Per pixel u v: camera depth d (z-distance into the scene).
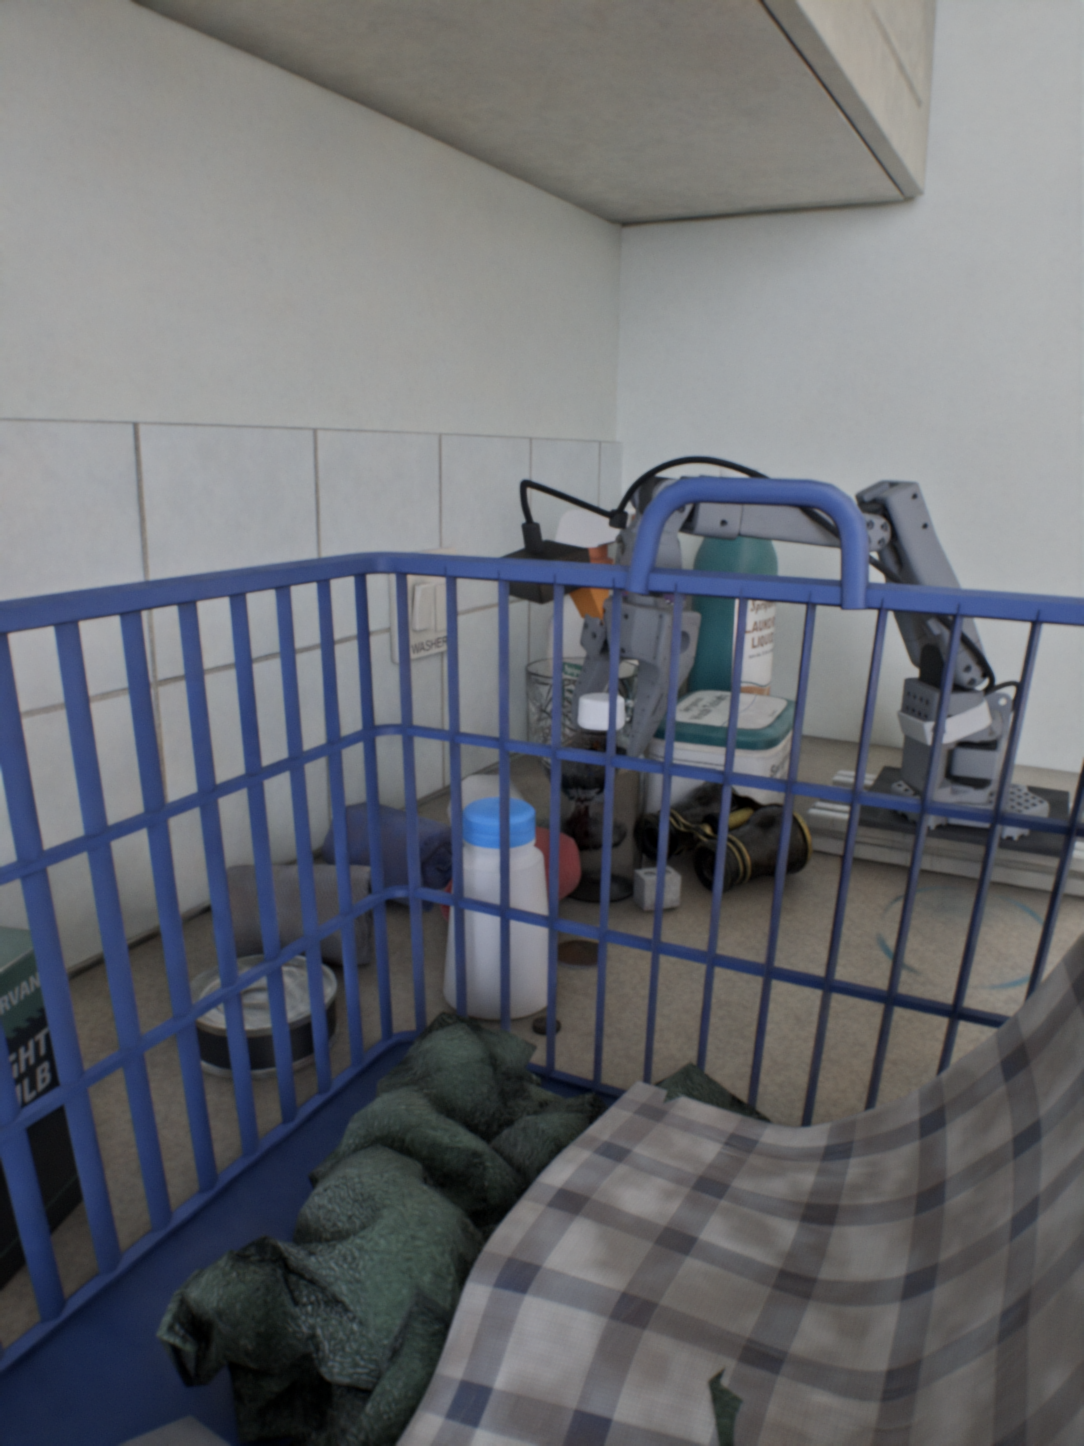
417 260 0.779
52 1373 0.311
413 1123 0.349
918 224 0.945
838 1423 0.217
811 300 1.006
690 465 1.103
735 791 0.758
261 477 0.654
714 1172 0.320
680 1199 0.302
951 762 0.714
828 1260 0.276
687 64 0.616
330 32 0.572
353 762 0.779
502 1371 0.244
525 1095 0.412
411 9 0.541
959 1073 0.317
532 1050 0.413
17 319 0.499
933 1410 0.206
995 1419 0.190
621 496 1.148
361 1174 0.305
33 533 0.515
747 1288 0.264
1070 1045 0.274
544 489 0.627
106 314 0.544
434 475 0.823
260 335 0.647
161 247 0.570
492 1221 0.334
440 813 0.843
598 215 1.021
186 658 0.380
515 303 0.913
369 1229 0.289
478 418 0.885
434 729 0.483
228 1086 0.472
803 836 0.701
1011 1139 0.272
